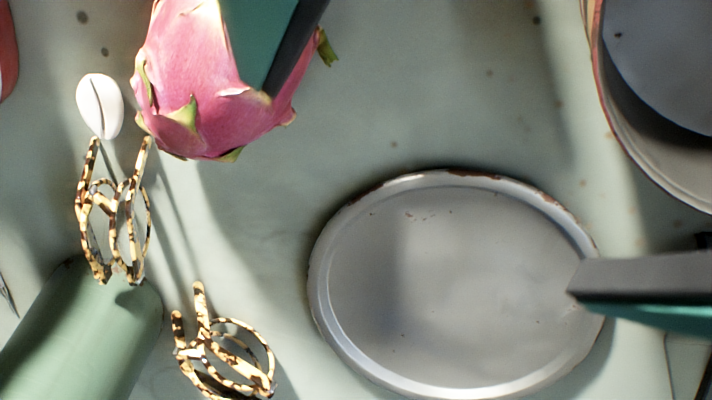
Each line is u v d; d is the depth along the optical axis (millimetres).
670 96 352
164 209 488
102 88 427
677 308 76
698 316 73
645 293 80
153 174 475
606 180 393
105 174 485
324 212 457
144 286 519
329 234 451
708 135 355
